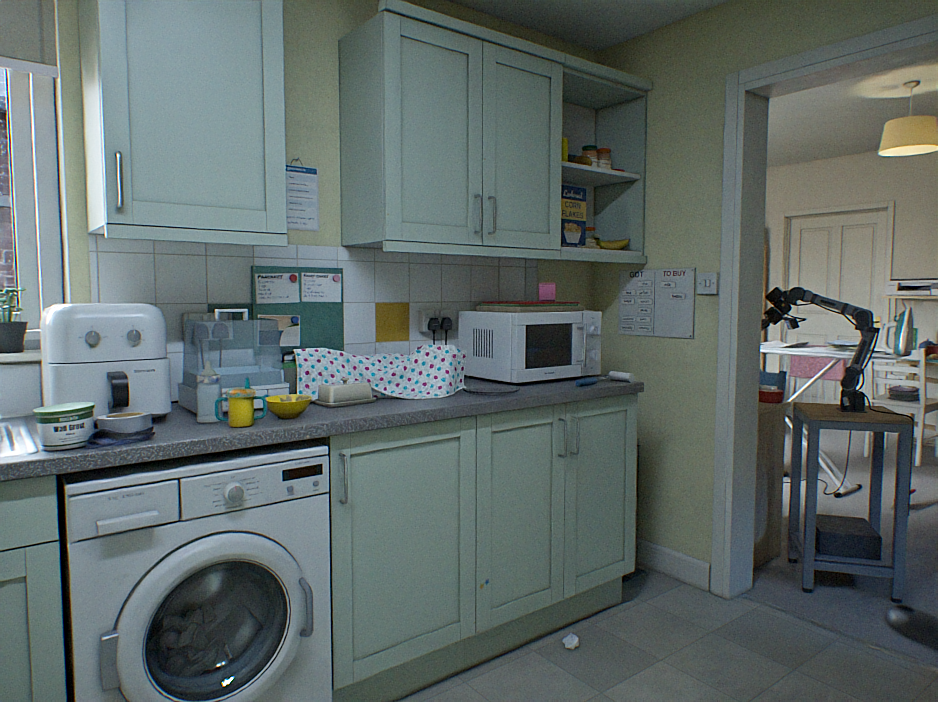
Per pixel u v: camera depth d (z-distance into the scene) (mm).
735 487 2653
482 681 2110
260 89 1849
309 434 1686
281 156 1889
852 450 5263
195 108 1747
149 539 1470
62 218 1917
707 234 2692
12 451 1384
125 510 1433
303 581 1649
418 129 2173
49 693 1389
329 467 1761
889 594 2728
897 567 2635
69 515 1372
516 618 2299
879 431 2620
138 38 1655
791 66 2377
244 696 1586
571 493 2340
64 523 1415
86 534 1390
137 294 1963
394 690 2002
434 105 2206
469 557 2070
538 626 2368
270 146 1868
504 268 2834
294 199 2243
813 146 5746
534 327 2428
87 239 1881
